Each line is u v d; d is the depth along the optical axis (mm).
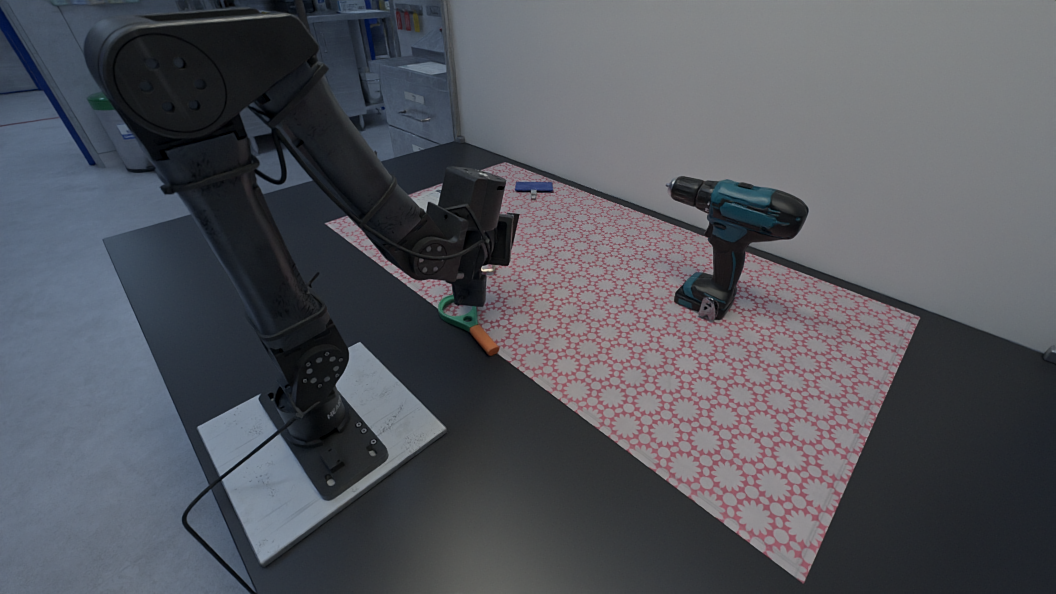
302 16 927
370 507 447
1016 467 484
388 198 414
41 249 2296
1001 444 507
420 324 677
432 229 466
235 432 507
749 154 796
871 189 689
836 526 433
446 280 501
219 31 265
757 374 593
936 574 398
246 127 3277
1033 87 532
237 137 333
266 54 286
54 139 3761
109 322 1825
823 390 571
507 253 630
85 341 1733
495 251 644
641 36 844
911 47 591
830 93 674
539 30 1004
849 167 698
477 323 657
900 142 641
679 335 656
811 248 789
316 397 442
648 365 606
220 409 546
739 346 637
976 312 662
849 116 670
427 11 2377
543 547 417
